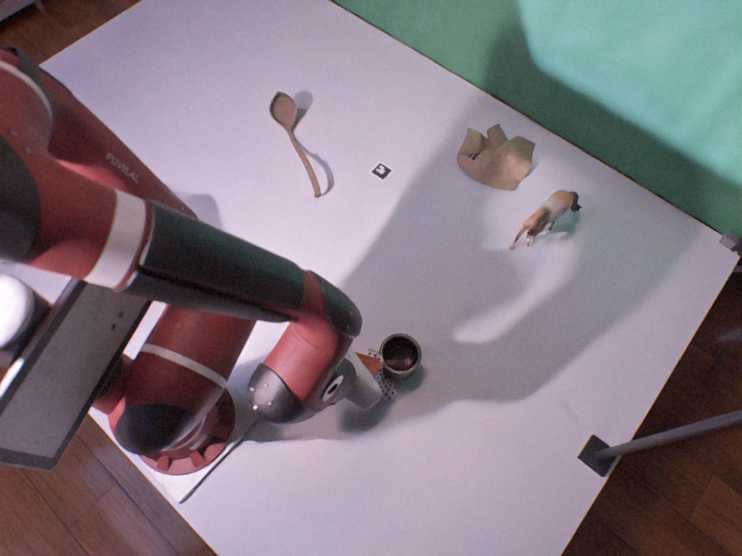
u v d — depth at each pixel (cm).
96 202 41.7
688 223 125.3
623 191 129.3
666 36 101.0
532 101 135.8
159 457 96.6
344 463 100.3
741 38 92.6
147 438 67.9
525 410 105.1
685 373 189.8
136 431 67.9
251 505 96.9
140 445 68.9
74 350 57.4
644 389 107.2
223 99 141.6
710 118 106.2
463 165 129.3
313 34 153.3
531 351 110.6
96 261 42.2
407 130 137.3
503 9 121.3
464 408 105.2
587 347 111.1
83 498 169.4
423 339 111.6
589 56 115.1
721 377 189.2
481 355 110.2
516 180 130.2
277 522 95.6
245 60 148.3
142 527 165.8
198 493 97.7
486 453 101.4
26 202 37.6
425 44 146.8
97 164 55.1
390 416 104.4
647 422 181.9
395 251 121.1
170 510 168.1
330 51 150.2
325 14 157.3
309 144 134.9
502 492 98.2
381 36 153.2
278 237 122.5
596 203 127.6
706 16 93.6
